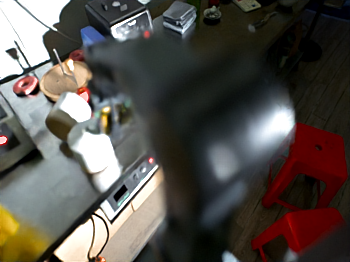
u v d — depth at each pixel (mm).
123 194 922
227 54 167
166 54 207
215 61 161
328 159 1207
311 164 1186
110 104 502
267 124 149
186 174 130
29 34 1002
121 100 561
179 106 133
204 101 137
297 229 998
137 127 862
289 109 2050
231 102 140
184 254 264
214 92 142
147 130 165
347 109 2049
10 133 740
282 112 156
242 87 147
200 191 129
